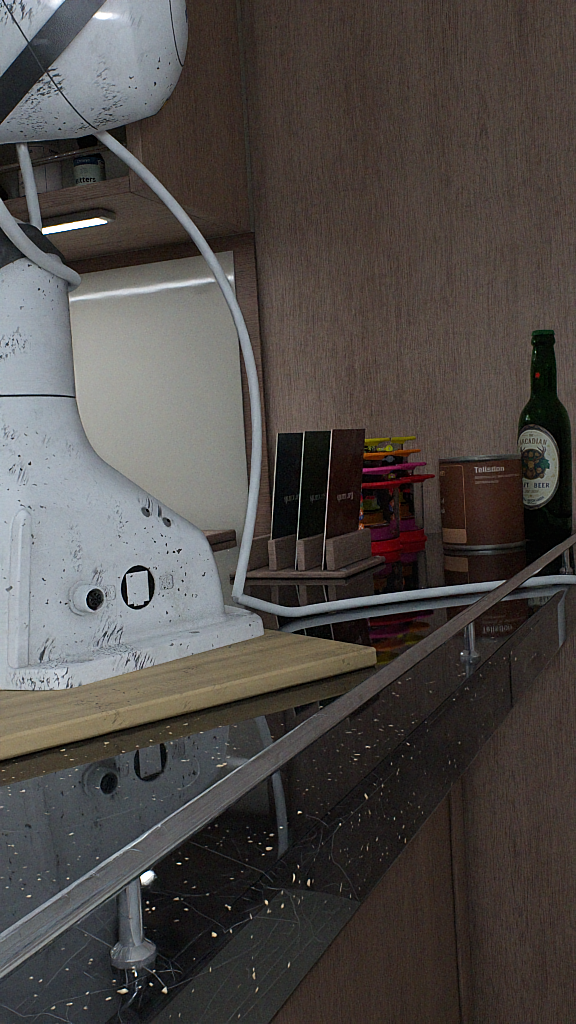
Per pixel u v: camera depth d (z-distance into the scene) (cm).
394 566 92.7
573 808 119.9
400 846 36.9
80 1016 21.0
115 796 34.5
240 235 130.8
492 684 51.1
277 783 34.8
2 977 18.7
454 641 57.0
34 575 48.4
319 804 32.5
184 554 55.6
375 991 95.8
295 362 129.9
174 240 132.4
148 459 139.1
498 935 125.1
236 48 127.3
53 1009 21.3
